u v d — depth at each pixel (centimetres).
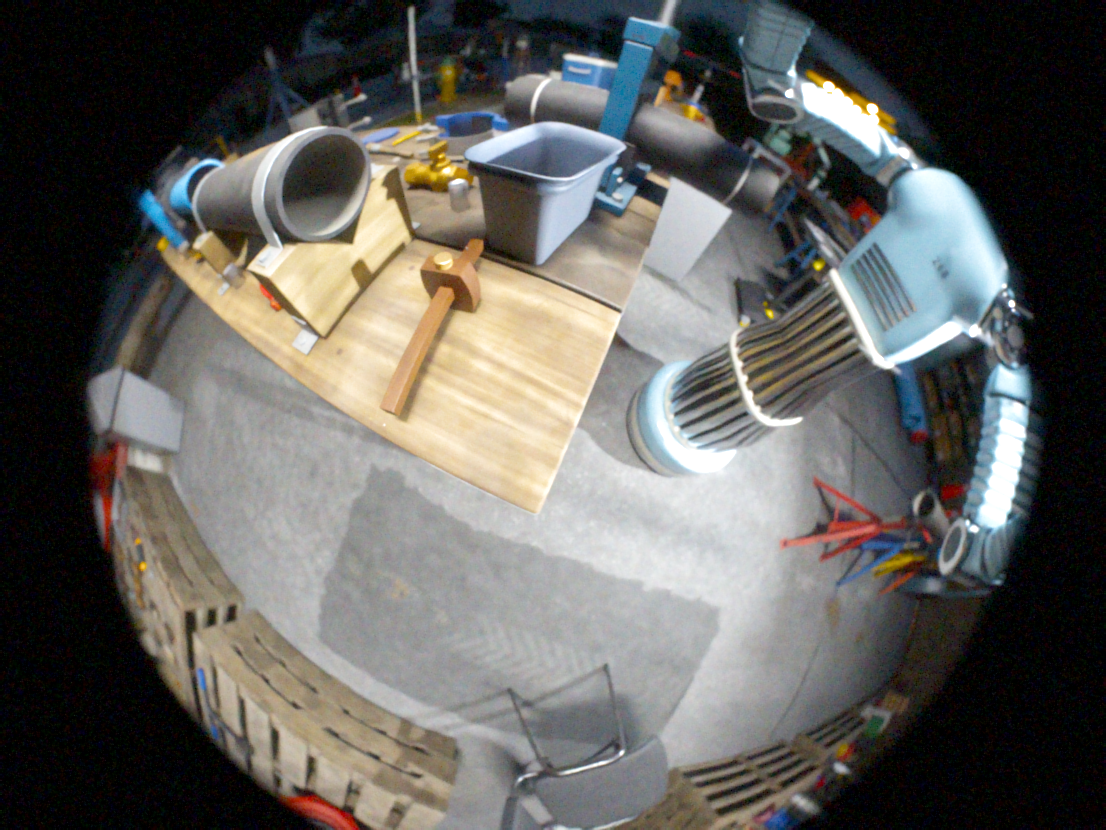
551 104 27.9
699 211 100.3
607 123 25.5
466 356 27.8
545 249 30.1
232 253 21.5
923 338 17.0
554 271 33.0
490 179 20.7
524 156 26.0
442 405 25.9
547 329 30.2
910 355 22.3
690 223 108.7
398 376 22.2
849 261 28.1
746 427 66.1
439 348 27.6
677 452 89.9
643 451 104.8
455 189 30.4
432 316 24.4
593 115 28.3
